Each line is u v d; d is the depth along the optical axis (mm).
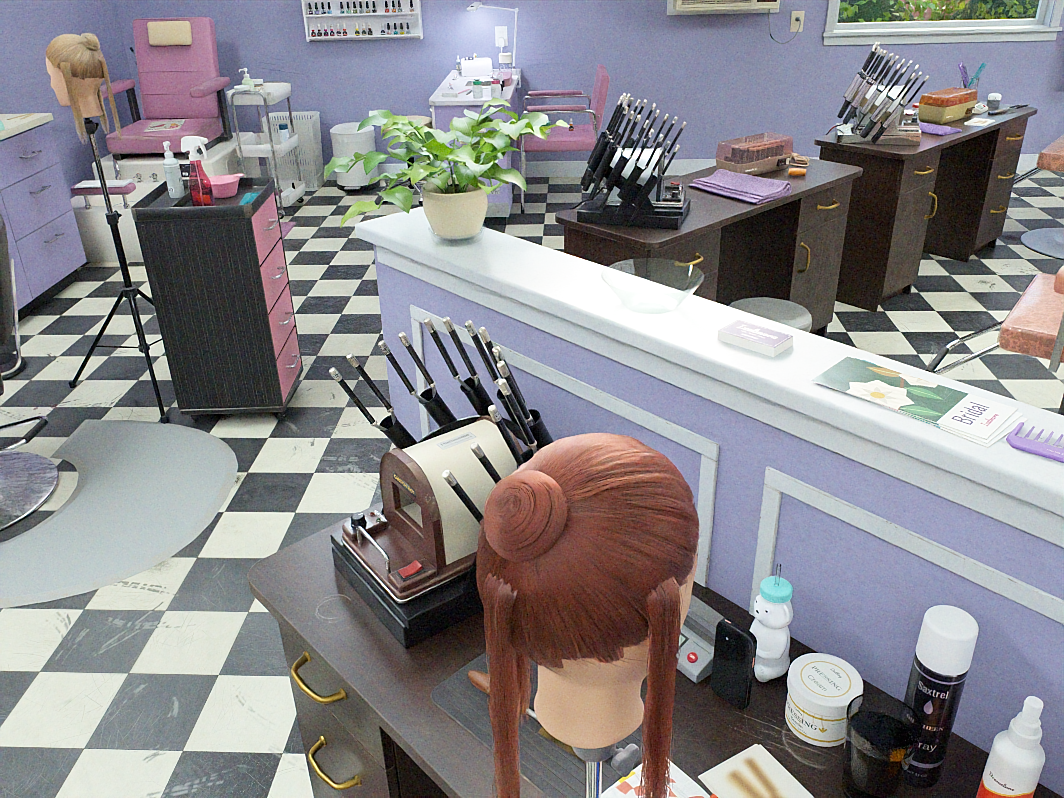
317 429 3387
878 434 1058
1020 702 1064
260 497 2995
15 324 2886
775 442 1211
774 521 1251
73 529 2844
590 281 1484
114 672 2306
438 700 1213
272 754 2065
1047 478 941
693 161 6481
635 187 2959
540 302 1446
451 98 5264
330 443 3293
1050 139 6294
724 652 1165
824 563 1217
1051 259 4782
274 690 2237
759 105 6288
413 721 1186
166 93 5903
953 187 4695
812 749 1129
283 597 1412
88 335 4234
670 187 3134
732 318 1333
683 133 6404
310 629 1346
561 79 6275
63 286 4781
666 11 6037
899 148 3919
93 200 5242
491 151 1559
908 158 3837
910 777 1073
